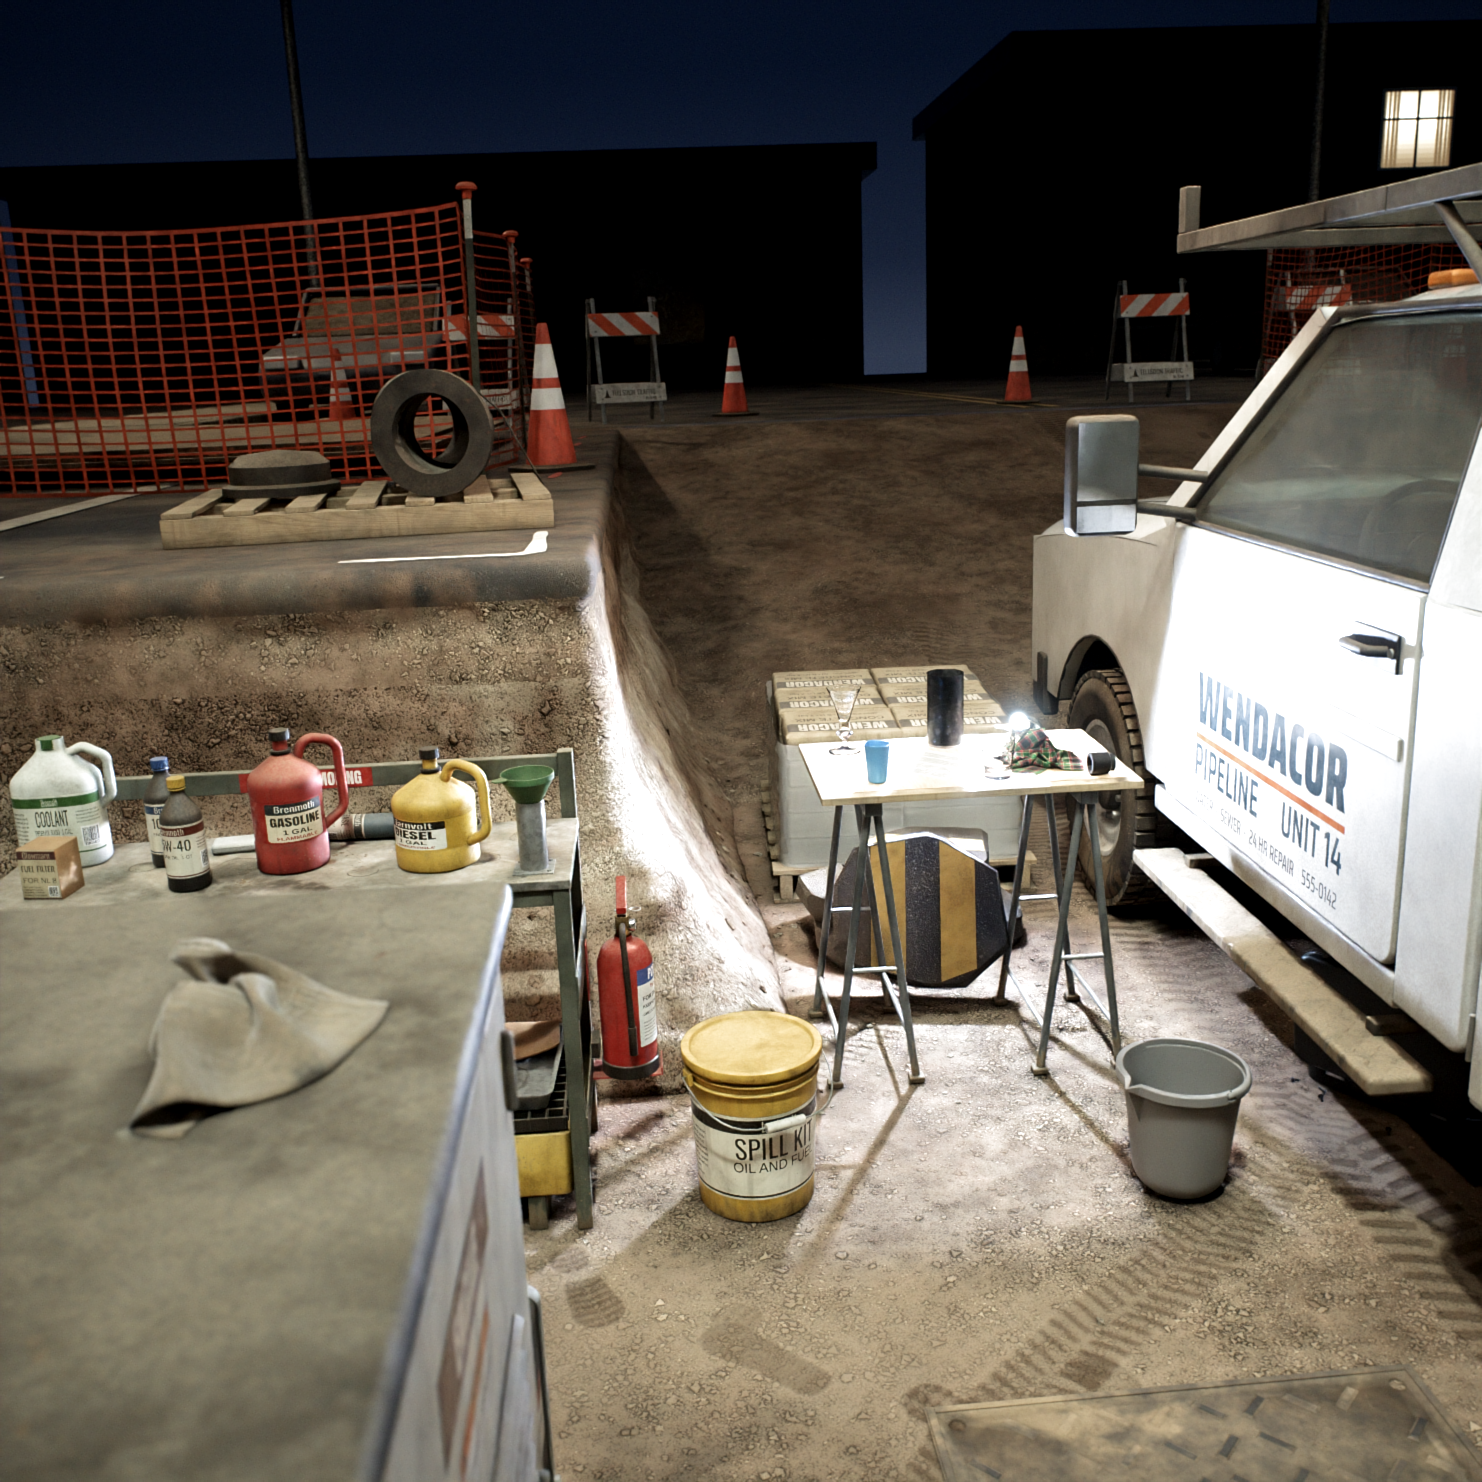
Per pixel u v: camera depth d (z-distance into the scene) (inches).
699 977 152.53
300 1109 33.47
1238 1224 121.77
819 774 145.47
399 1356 25.37
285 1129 32.60
